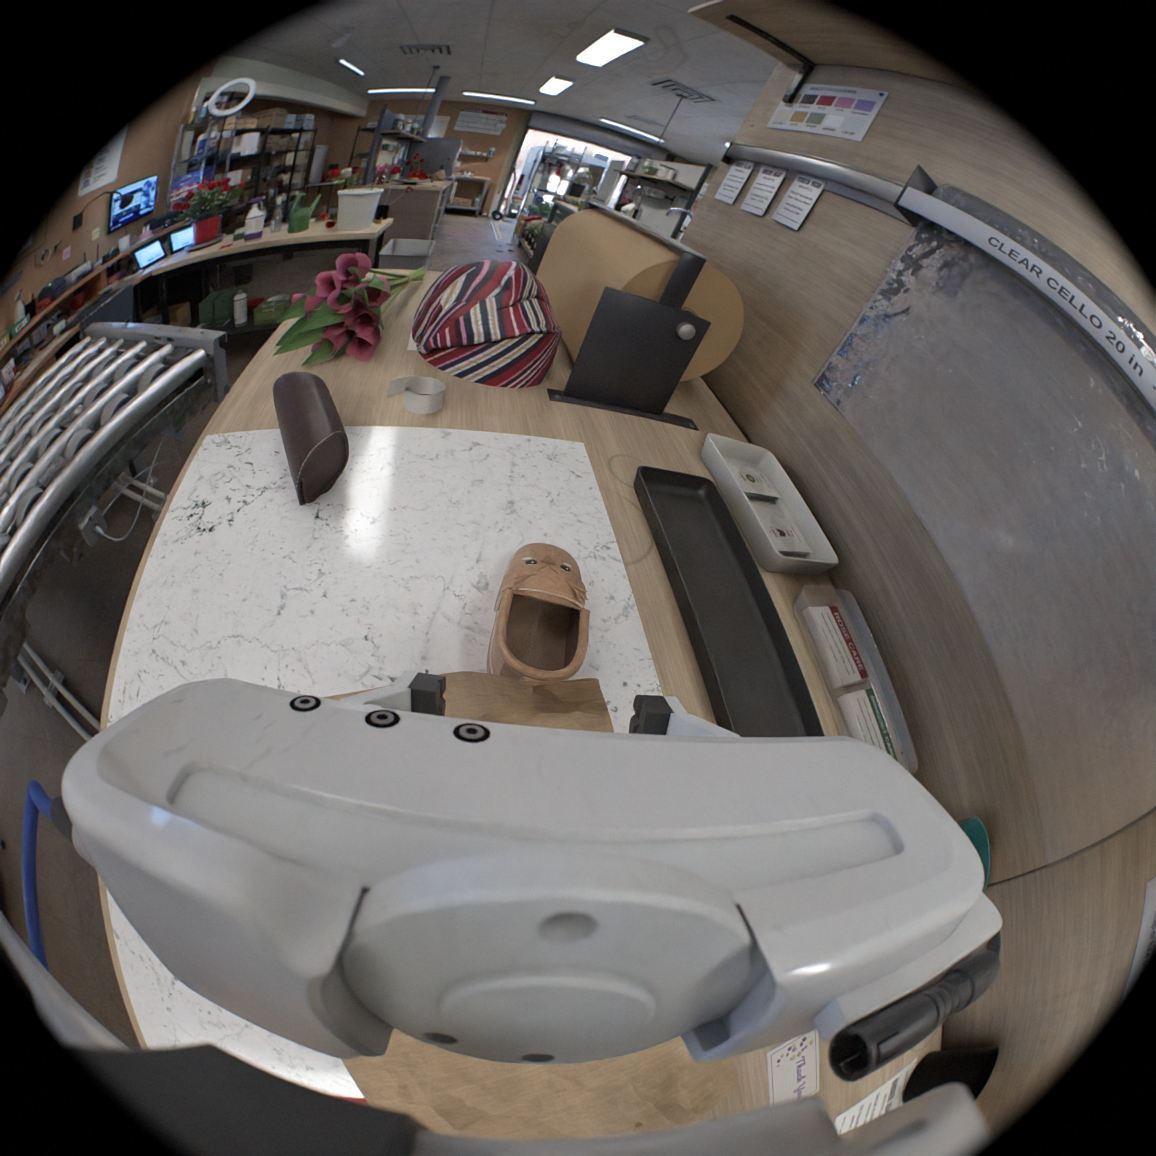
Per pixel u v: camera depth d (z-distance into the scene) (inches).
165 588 8.84
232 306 61.30
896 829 2.62
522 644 11.73
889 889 1.97
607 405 20.37
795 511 20.05
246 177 64.23
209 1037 3.50
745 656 14.32
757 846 2.70
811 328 18.05
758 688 13.78
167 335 22.43
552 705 10.02
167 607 8.64
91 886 17.40
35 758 19.02
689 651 13.83
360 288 12.98
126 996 2.66
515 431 17.04
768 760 3.74
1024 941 6.15
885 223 10.90
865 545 17.26
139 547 40.07
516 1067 6.00
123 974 3.04
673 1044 7.07
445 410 16.52
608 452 18.22
